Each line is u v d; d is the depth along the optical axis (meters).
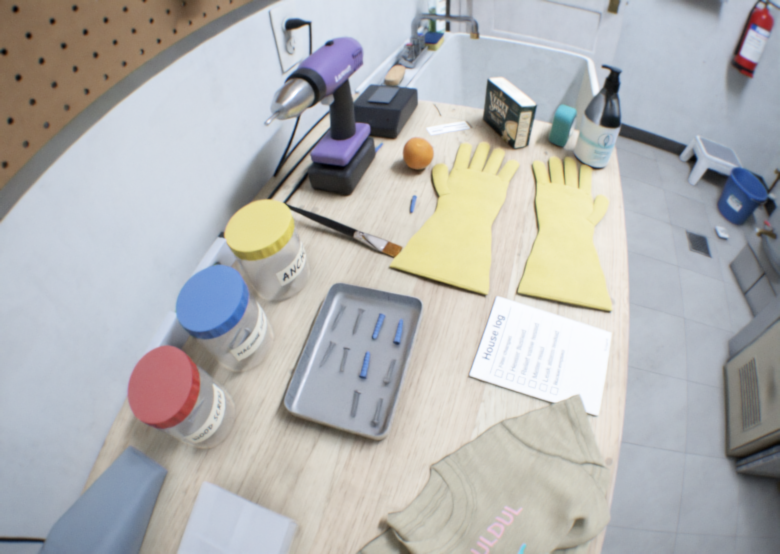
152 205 0.387
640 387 1.245
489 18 1.760
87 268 0.314
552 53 1.029
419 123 0.672
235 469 0.344
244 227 0.401
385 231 0.518
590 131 0.534
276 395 0.392
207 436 0.332
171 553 0.285
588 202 0.528
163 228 0.415
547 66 1.072
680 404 1.183
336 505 0.324
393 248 0.493
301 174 0.602
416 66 0.922
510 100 0.564
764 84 1.398
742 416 1.002
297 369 0.388
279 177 0.602
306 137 0.667
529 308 0.434
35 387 0.260
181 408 0.285
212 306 0.343
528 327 0.420
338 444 0.360
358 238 0.499
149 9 0.260
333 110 0.509
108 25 0.227
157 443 0.356
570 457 0.329
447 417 0.372
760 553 0.778
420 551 0.277
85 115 0.260
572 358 0.395
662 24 1.483
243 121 0.502
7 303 0.223
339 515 0.319
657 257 1.591
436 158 0.606
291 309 0.454
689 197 1.839
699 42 1.448
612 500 1.025
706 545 0.857
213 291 0.353
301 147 0.649
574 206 0.519
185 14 0.305
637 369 1.288
